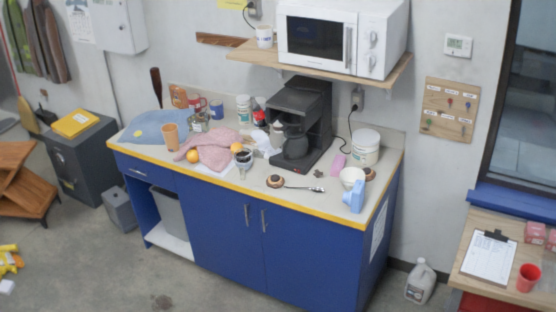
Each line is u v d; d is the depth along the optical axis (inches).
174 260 113.87
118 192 121.75
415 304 98.60
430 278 95.50
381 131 88.94
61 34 124.73
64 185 134.10
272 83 97.03
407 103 84.09
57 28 120.61
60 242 119.43
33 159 155.57
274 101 79.45
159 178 95.25
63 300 102.00
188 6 96.90
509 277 69.42
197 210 94.43
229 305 101.56
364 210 75.05
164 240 113.63
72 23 119.09
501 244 75.76
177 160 88.23
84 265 112.25
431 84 79.03
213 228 95.04
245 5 89.87
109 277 108.91
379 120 89.03
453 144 83.59
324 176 83.26
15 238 120.41
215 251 99.52
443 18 72.33
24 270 109.89
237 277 100.96
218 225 93.56
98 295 103.85
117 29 102.93
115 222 123.59
